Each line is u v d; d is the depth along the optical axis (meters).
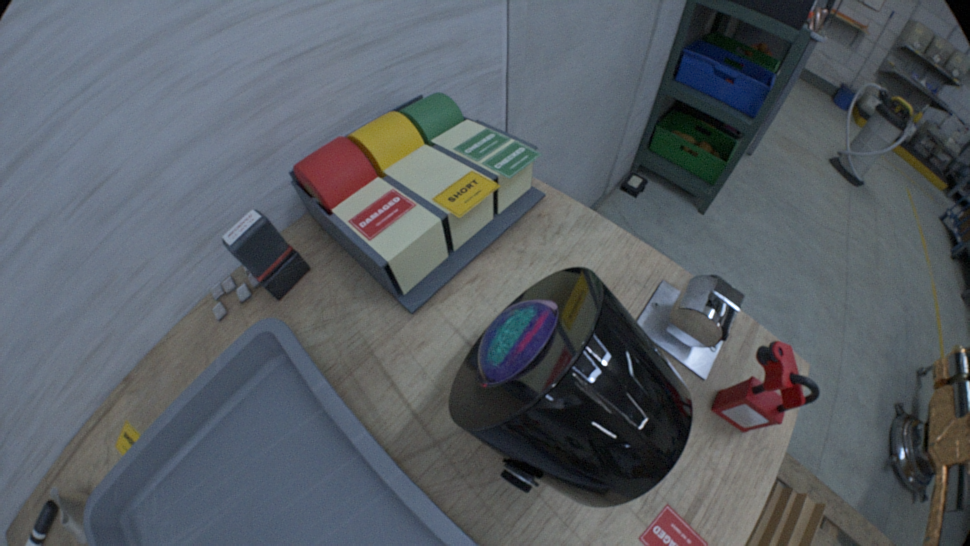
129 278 0.218
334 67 0.271
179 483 0.191
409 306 0.269
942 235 1.276
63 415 0.191
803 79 2.647
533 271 0.292
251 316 0.281
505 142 0.296
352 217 0.254
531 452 0.120
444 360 0.252
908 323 0.960
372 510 0.191
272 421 0.224
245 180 0.273
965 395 0.470
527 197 0.329
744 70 1.032
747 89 0.912
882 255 1.201
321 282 0.297
